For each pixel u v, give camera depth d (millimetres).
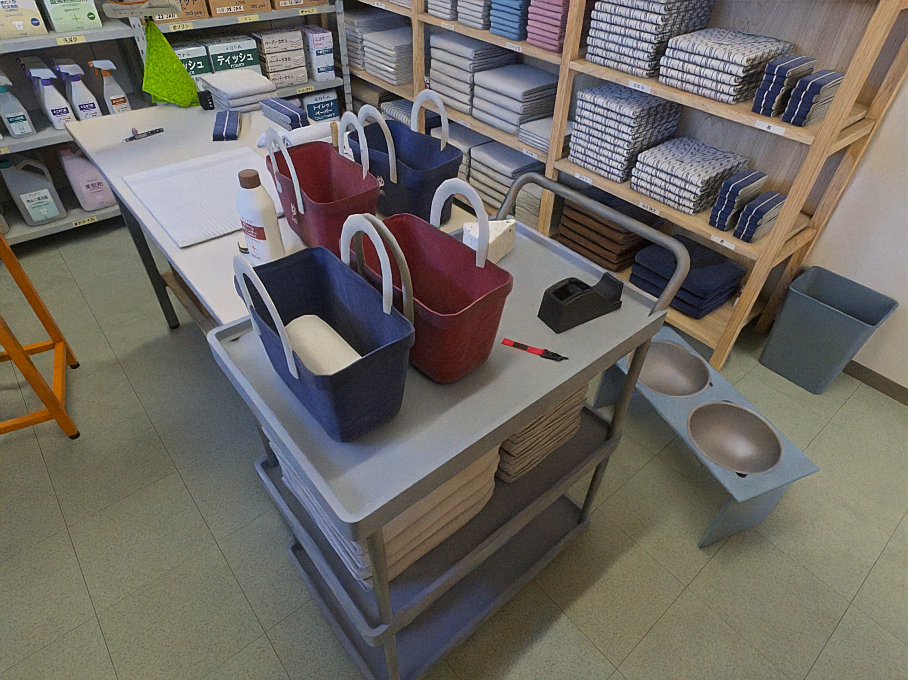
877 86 1649
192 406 1857
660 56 1816
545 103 2393
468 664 1288
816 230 1905
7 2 2049
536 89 2328
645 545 1528
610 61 1894
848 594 1442
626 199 2024
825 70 1561
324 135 1509
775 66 1510
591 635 1345
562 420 1097
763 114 1584
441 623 1237
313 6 2714
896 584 1466
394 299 765
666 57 1743
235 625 1337
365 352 810
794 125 1536
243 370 843
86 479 1631
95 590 1389
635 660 1306
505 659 1299
